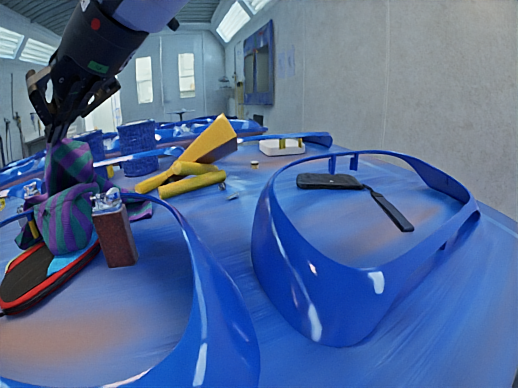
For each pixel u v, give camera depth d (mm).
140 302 160
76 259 175
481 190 758
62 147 177
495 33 465
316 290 148
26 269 137
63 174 204
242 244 243
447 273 178
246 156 604
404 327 136
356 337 130
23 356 70
